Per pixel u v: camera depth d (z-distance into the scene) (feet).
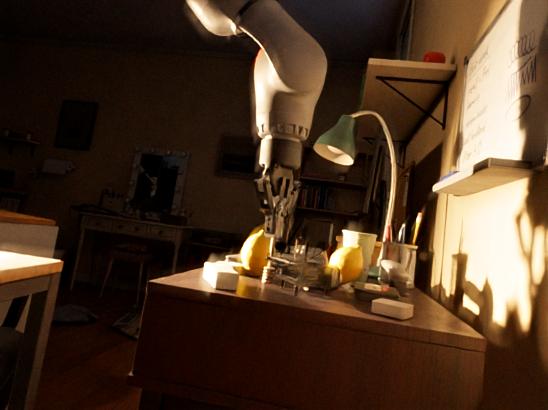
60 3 12.905
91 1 12.489
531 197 2.060
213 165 14.442
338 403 1.739
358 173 13.567
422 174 5.163
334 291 2.442
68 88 15.735
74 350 8.098
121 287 14.182
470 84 3.294
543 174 1.962
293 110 2.409
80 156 15.225
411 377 1.714
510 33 2.523
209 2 2.394
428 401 1.692
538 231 1.946
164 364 1.866
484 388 2.373
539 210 1.960
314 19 11.707
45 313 1.952
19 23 14.925
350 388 1.741
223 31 2.487
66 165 14.771
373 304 1.915
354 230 13.306
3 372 3.134
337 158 3.743
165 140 14.843
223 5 2.369
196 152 14.606
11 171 15.538
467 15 3.801
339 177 12.991
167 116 14.976
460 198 3.332
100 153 15.128
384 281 3.188
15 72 16.182
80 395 6.303
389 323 1.757
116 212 14.031
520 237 2.133
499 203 2.476
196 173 14.486
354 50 13.324
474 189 2.775
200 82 14.995
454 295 3.184
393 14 10.875
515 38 2.430
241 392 1.801
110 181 14.903
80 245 13.116
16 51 16.325
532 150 2.027
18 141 15.397
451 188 2.878
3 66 16.304
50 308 1.989
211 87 14.903
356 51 13.377
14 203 14.483
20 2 13.224
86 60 15.811
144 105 15.172
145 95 15.228
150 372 1.870
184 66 15.185
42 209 15.114
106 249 14.530
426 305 2.396
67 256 14.228
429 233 4.350
